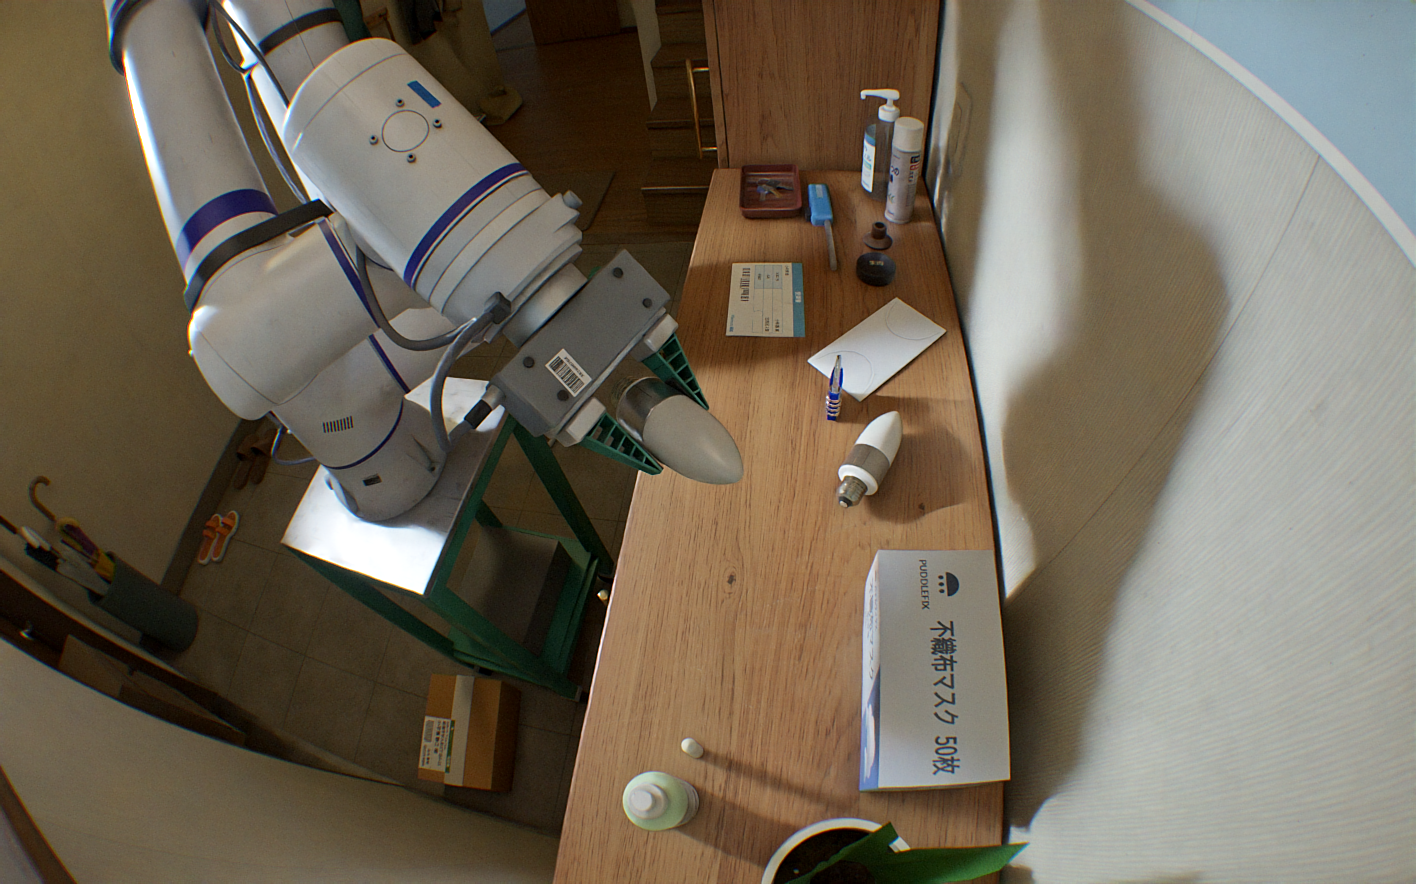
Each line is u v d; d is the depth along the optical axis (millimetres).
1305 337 151
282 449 1909
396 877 388
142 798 234
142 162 1238
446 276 291
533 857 727
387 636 1441
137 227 1285
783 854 321
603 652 515
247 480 1828
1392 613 89
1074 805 289
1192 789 178
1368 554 107
